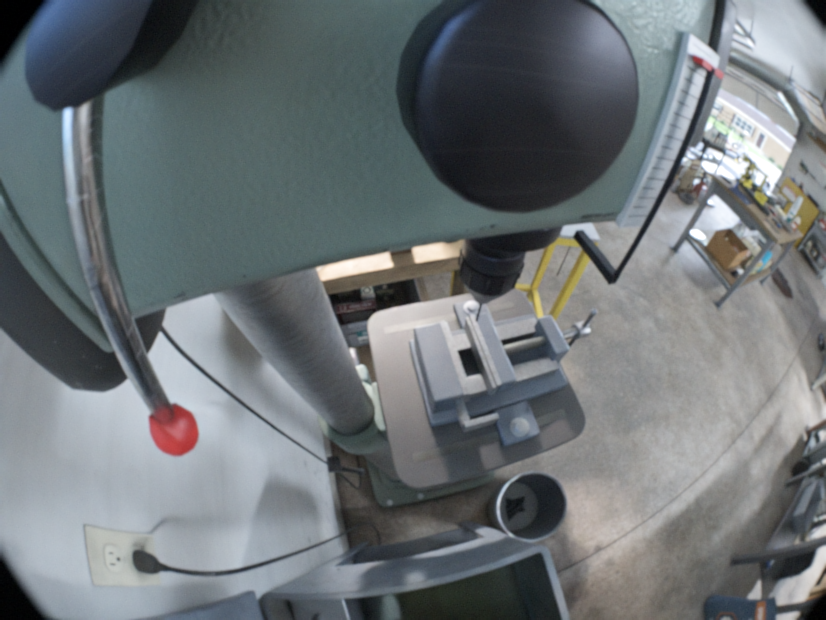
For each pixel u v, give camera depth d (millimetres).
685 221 2485
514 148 56
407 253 688
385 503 1067
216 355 515
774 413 1120
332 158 68
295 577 480
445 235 103
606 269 145
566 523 1011
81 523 93
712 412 1238
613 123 54
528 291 1564
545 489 1011
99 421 183
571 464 1178
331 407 299
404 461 332
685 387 1363
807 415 992
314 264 98
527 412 356
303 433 941
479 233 107
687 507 935
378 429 405
